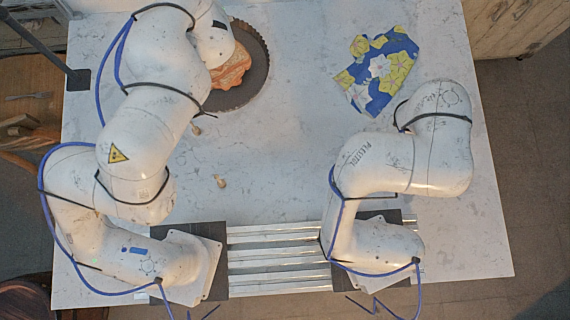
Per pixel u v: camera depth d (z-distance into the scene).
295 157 1.010
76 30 1.092
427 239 0.964
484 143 1.021
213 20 0.545
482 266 0.949
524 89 2.044
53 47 1.596
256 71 1.064
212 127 1.028
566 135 1.987
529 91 2.042
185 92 0.483
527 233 1.872
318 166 1.005
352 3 1.115
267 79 1.060
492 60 2.081
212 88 1.025
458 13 1.110
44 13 1.363
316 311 1.788
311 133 1.025
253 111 1.039
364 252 0.638
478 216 0.977
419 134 0.527
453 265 0.950
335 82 1.059
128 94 0.471
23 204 1.893
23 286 1.401
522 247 1.857
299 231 0.934
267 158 1.009
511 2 1.540
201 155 1.010
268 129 1.027
